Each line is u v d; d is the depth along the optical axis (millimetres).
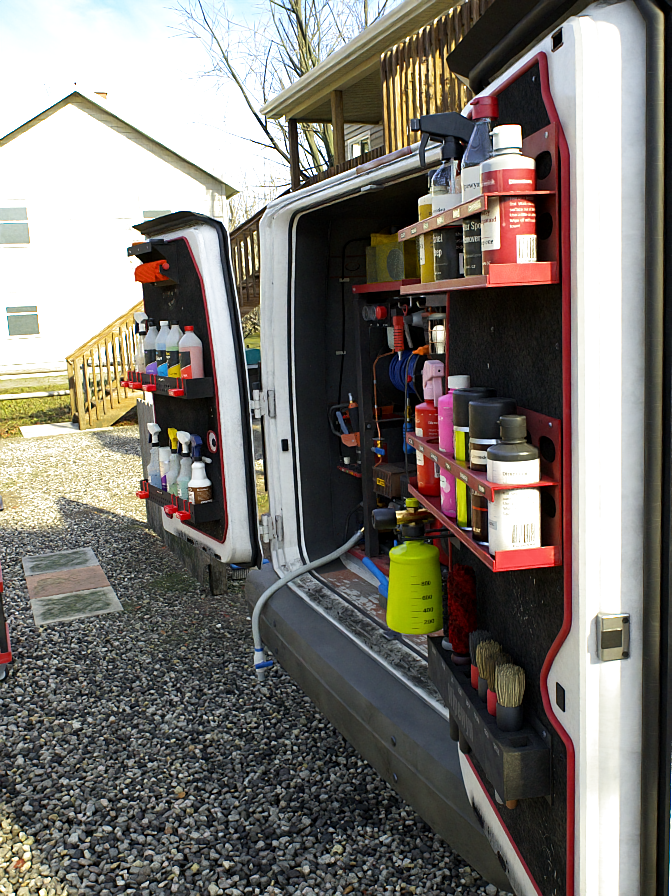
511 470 1070
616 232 980
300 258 3049
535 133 1062
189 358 3205
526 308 1160
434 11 10059
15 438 12864
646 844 1073
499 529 1091
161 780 3237
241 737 3522
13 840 2905
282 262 3046
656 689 1037
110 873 2690
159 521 6415
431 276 1355
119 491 8591
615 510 1033
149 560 6120
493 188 1022
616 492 1029
